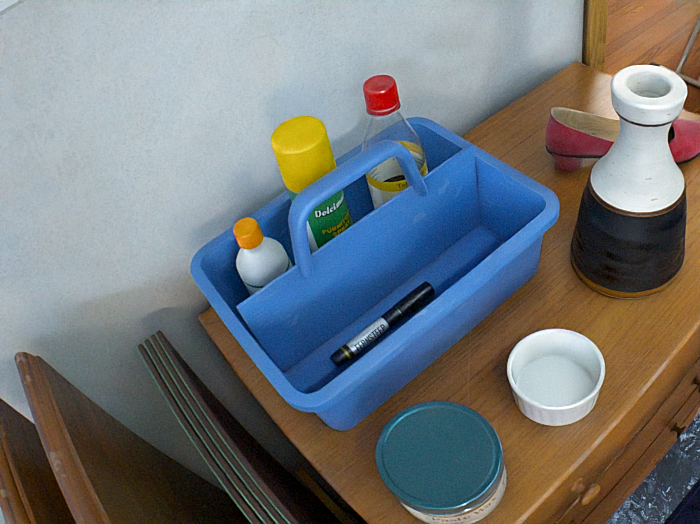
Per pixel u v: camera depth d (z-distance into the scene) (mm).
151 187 528
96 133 456
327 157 545
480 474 428
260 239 528
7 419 349
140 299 552
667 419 916
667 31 2997
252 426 769
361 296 612
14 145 381
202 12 512
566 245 717
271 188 665
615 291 645
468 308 586
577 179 808
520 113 922
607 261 629
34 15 365
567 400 547
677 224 616
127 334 546
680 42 2913
